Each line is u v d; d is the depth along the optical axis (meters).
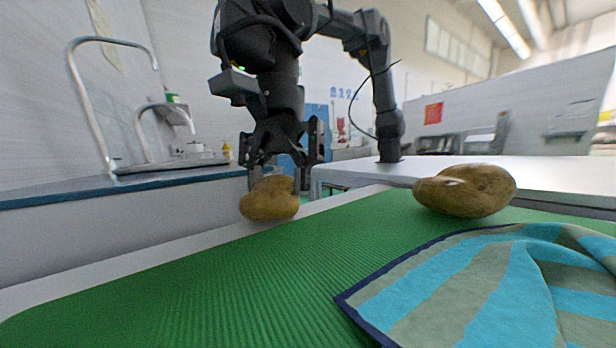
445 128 4.347
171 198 0.225
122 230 0.204
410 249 0.134
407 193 0.274
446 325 0.069
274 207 0.185
